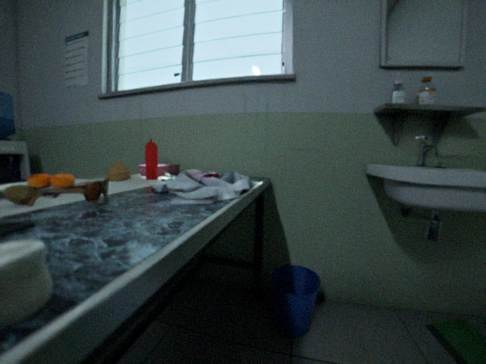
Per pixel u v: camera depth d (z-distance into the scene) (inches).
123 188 23.23
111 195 18.79
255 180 34.75
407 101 33.42
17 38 55.88
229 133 42.19
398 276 37.58
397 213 36.29
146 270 7.10
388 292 38.44
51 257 6.99
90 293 5.33
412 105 29.13
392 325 33.77
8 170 51.07
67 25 49.76
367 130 35.81
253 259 44.63
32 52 54.68
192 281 47.39
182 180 21.29
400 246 36.84
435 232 26.44
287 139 39.58
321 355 28.54
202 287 45.31
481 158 31.46
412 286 37.12
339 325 34.49
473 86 30.36
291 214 41.30
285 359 27.97
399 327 33.19
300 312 30.87
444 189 21.47
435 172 21.05
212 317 36.18
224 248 45.99
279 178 40.95
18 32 55.44
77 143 53.77
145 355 27.23
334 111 36.81
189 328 33.14
